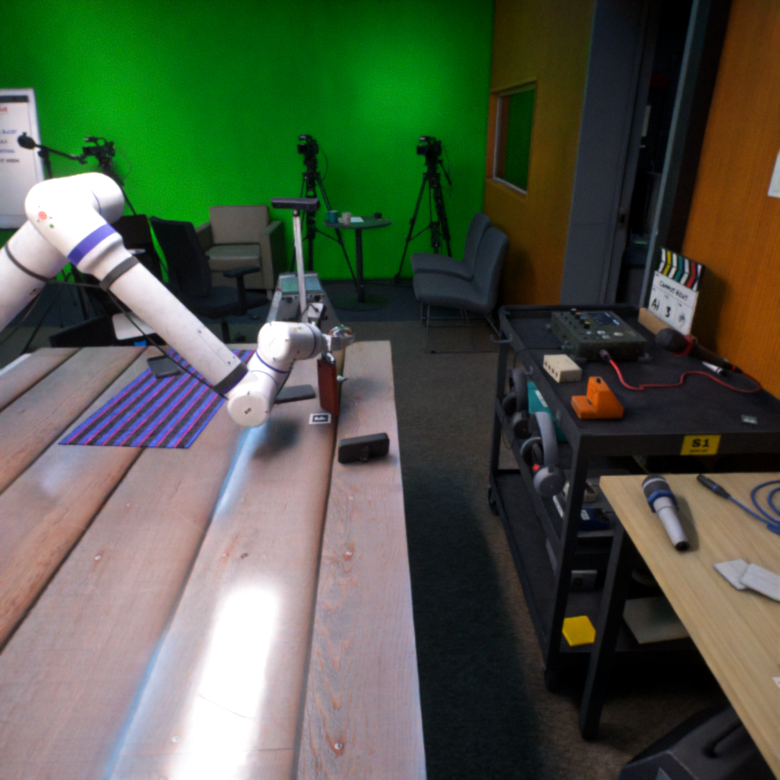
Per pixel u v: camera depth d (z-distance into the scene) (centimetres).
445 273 460.4
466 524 235.1
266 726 77.8
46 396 173.6
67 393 175.4
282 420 158.1
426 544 224.2
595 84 283.4
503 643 181.3
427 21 509.5
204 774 72.1
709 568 98.7
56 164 552.2
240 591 100.3
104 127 539.5
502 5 475.6
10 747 75.5
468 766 146.7
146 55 515.4
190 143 547.2
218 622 94.1
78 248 116.9
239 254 522.4
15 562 107.5
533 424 148.0
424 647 180.2
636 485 121.4
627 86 284.2
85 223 116.8
